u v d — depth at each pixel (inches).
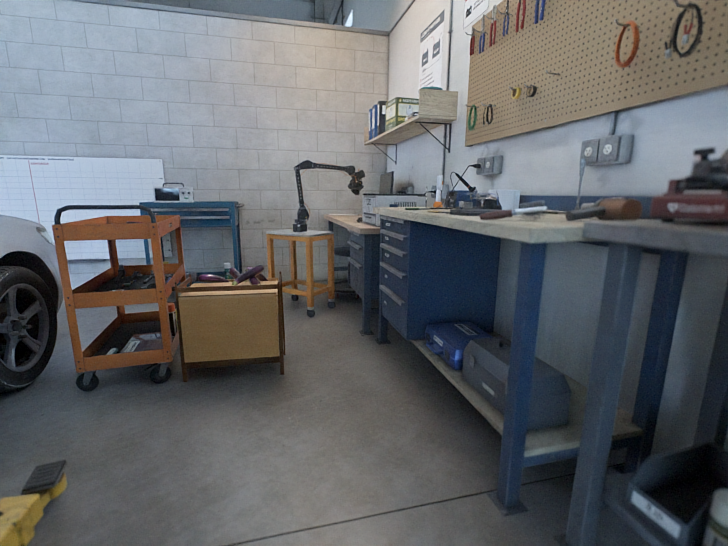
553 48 65.46
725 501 29.62
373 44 152.70
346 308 128.21
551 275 70.49
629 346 55.61
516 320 42.75
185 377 77.50
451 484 50.71
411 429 62.50
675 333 49.14
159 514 45.71
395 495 48.80
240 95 144.75
